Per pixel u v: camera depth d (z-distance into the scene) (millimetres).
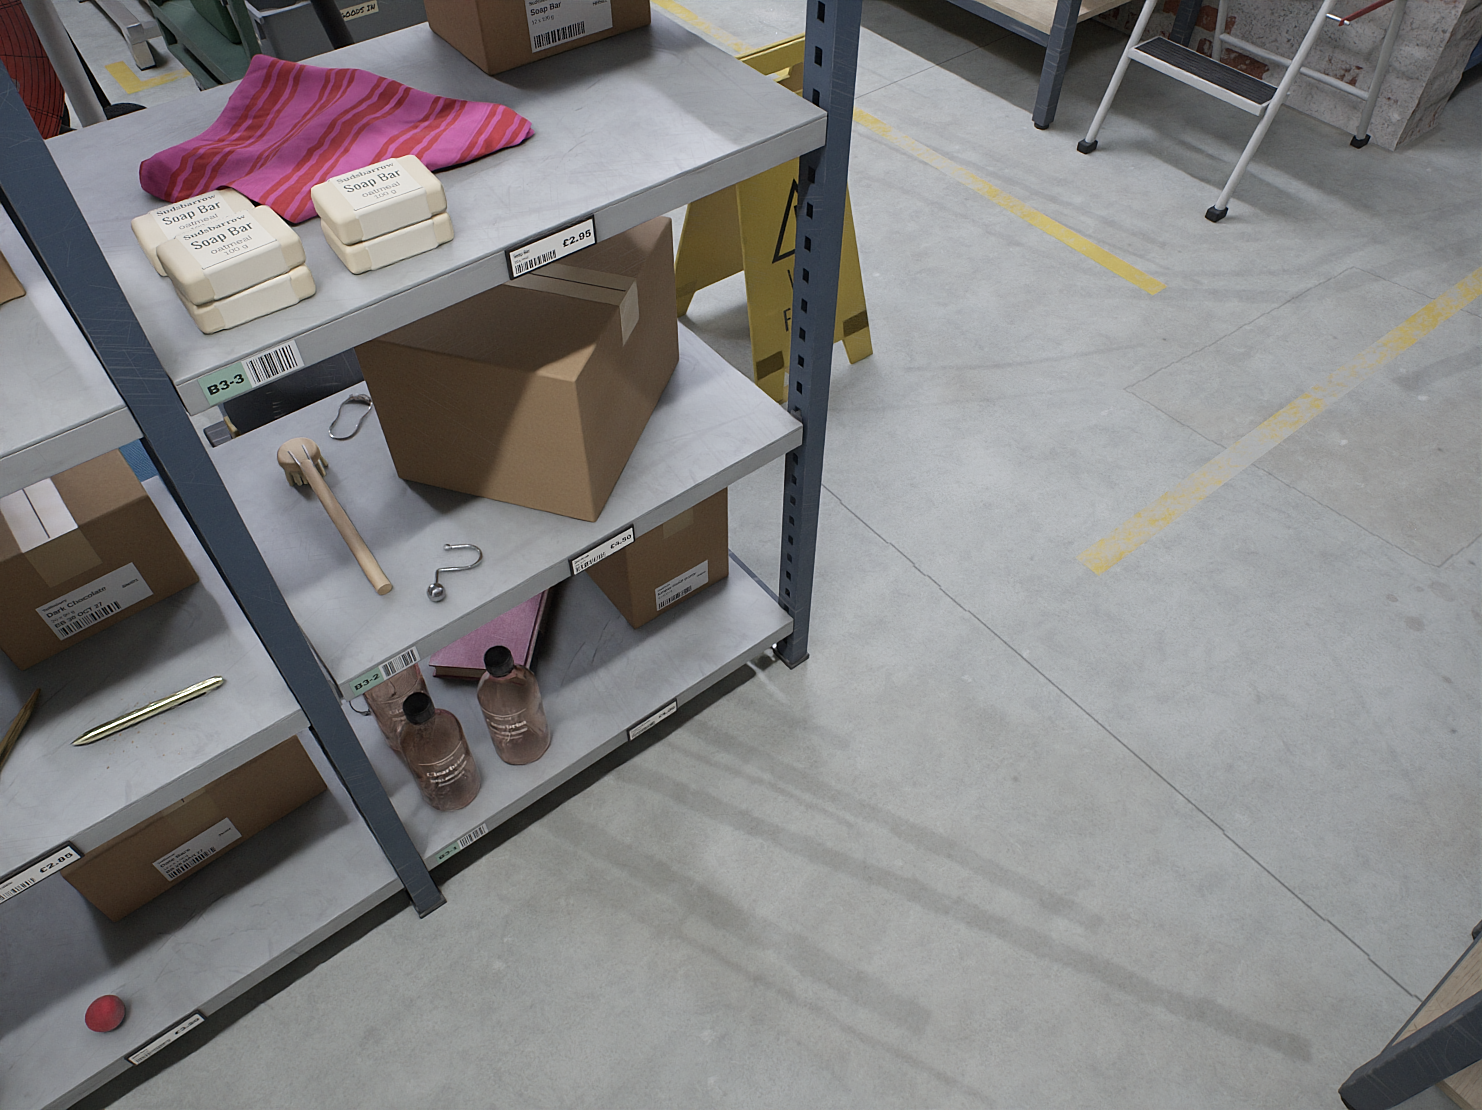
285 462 1164
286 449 1176
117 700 1015
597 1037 1299
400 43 1054
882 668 1642
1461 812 1486
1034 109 2656
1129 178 2531
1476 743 1556
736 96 985
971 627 1691
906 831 1470
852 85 964
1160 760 1539
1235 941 1372
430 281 812
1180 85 2820
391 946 1370
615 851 1452
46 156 601
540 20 1004
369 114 908
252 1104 1252
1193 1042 1294
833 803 1497
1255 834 1466
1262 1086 1262
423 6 2298
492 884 1423
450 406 1079
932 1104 1250
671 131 945
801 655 1636
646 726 1456
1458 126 2682
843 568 1769
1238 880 1424
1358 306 2215
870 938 1375
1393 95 2552
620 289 1089
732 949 1367
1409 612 1708
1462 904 1402
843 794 1506
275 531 1147
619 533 1151
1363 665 1644
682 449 1226
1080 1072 1272
